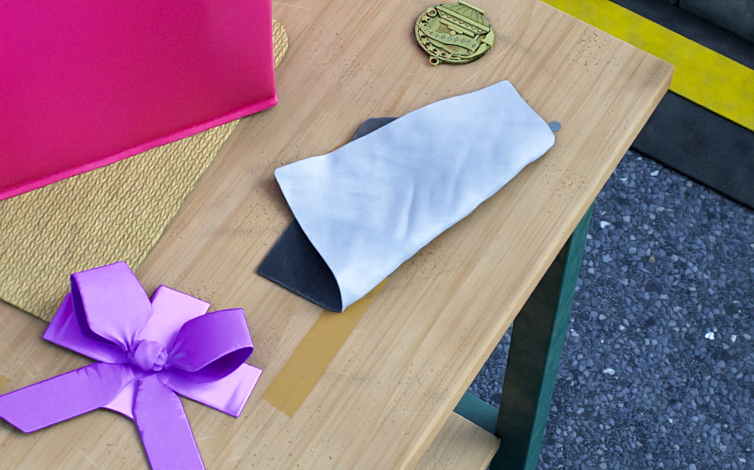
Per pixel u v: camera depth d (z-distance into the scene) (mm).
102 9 1101
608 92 1281
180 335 1150
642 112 1273
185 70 1183
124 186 1224
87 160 1222
